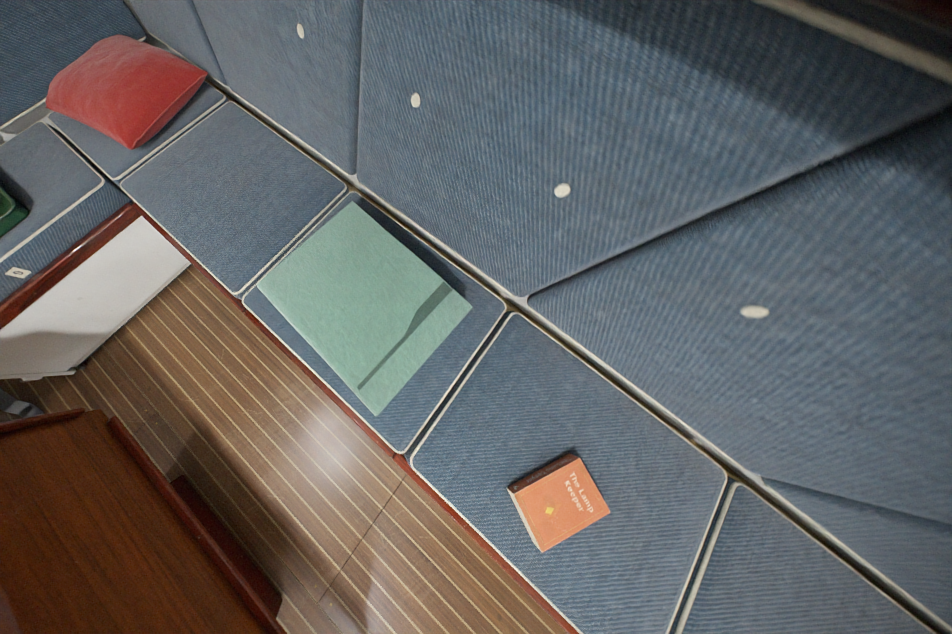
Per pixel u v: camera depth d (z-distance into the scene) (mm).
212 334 1021
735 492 477
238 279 596
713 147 225
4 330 700
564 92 265
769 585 437
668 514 466
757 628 423
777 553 449
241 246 619
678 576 441
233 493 873
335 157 626
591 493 455
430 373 535
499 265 515
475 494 476
